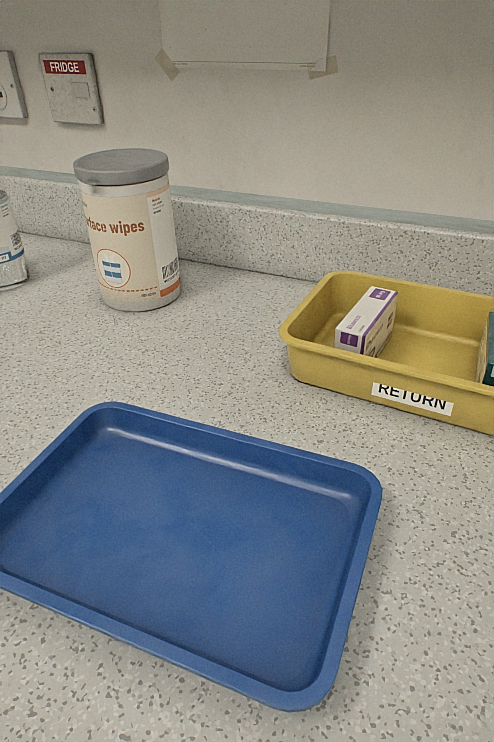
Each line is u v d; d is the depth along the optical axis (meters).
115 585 0.343
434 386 0.443
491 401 0.426
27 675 0.300
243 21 0.588
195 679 0.296
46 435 0.467
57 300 0.679
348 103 0.590
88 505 0.398
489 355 0.452
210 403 0.498
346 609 0.301
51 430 0.472
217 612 0.326
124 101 0.704
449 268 0.616
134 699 0.288
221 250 0.736
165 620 0.322
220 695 0.289
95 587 0.342
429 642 0.309
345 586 0.313
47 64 0.709
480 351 0.519
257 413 0.484
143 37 0.647
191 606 0.329
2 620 0.327
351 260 0.662
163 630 0.317
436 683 0.291
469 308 0.550
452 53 0.525
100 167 0.565
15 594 0.318
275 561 0.354
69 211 0.814
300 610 0.325
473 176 0.578
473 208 0.595
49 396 0.513
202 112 0.667
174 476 0.420
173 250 0.639
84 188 0.575
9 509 0.380
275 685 0.290
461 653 0.304
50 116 0.767
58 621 0.326
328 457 0.401
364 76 0.569
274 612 0.325
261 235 0.696
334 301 0.609
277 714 0.280
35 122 0.783
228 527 0.378
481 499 0.395
